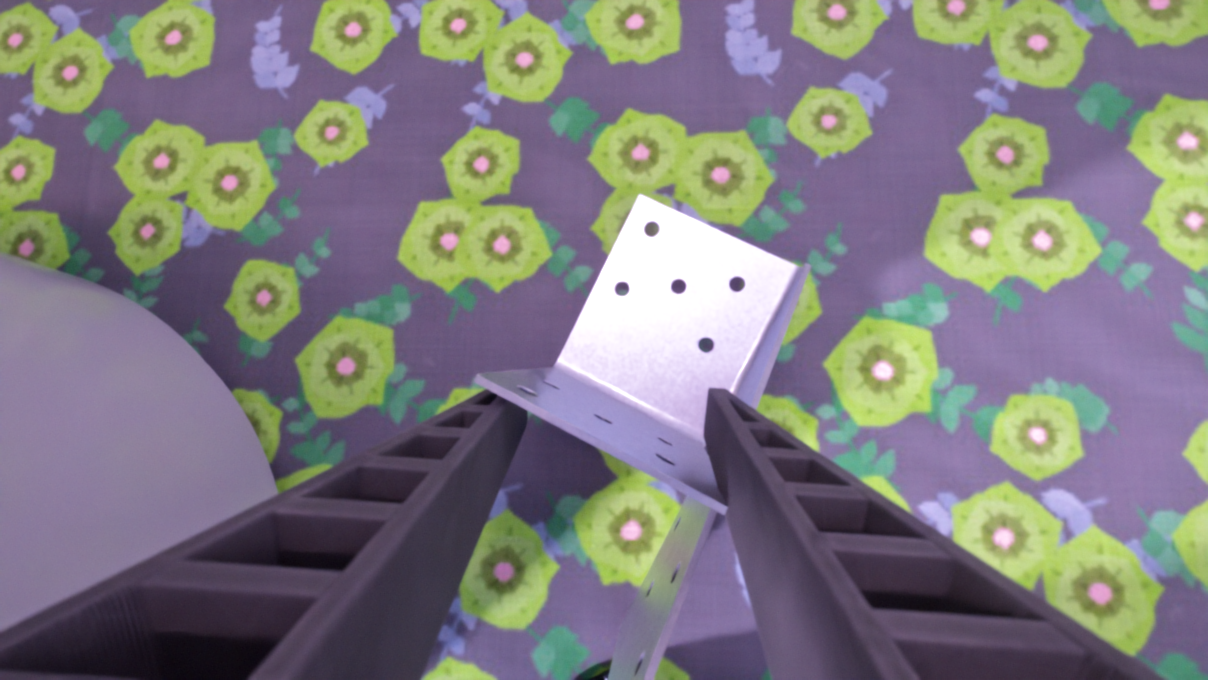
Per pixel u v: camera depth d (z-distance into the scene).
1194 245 0.142
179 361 0.136
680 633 0.137
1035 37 0.154
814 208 0.151
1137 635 0.130
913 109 0.153
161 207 0.165
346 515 0.052
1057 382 0.140
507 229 0.156
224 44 0.172
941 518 0.137
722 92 0.158
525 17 0.166
